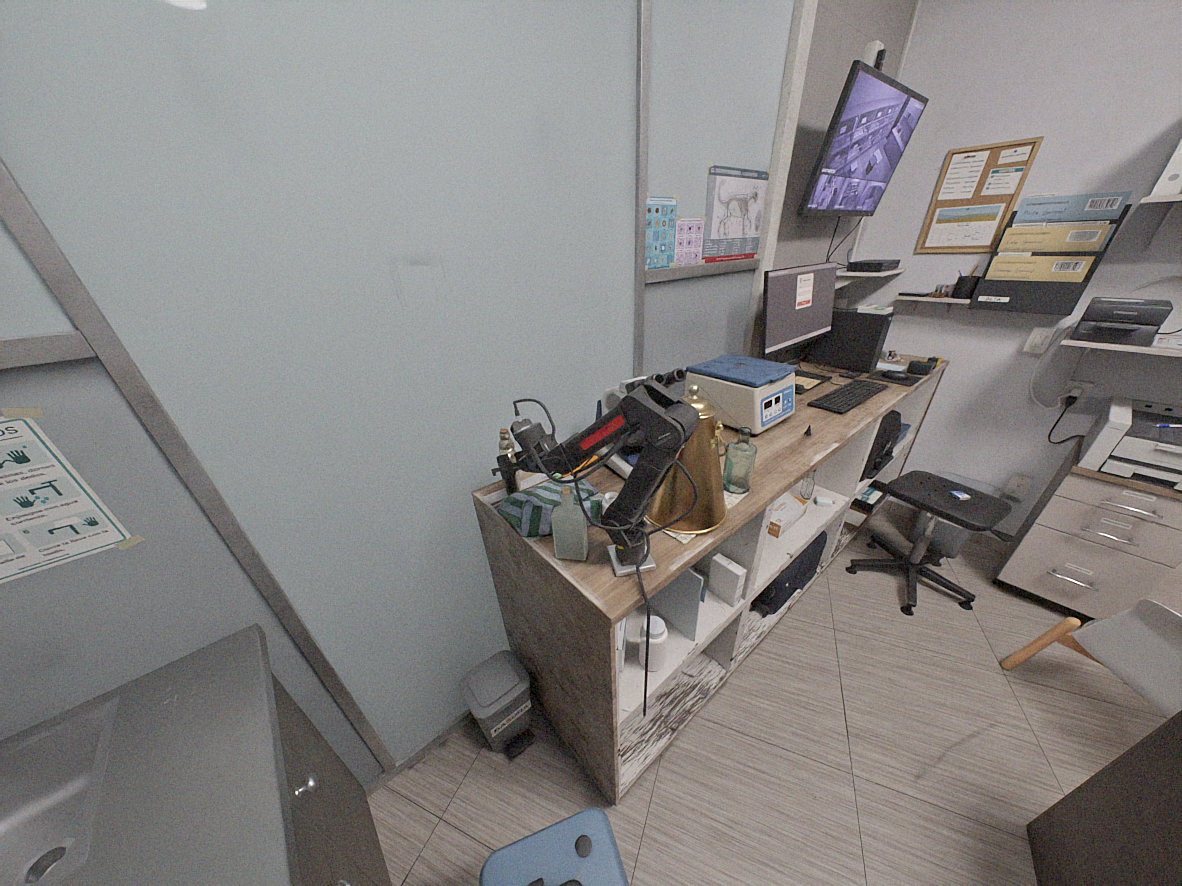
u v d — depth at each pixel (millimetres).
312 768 890
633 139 1074
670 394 660
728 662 1467
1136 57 1383
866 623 1822
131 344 630
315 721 1097
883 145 1611
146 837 561
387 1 675
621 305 1262
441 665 1330
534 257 1014
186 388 689
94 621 723
